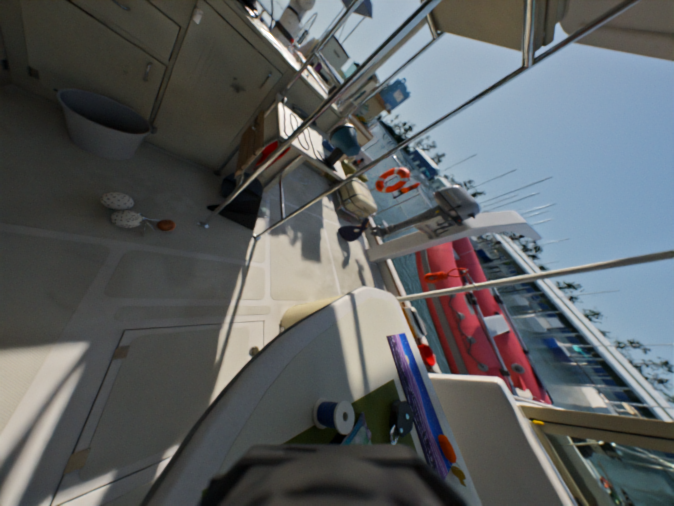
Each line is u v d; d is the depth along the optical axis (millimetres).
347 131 778
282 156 1310
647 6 897
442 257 2278
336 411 277
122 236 828
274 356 306
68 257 688
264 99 1025
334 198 2767
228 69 884
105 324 662
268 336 1024
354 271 2016
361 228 2123
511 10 497
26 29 716
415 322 1852
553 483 613
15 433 470
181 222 1039
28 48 760
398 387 464
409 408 419
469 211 1614
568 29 1226
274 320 1098
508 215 1850
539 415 723
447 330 1931
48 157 804
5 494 428
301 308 1077
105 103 894
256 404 256
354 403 357
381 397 410
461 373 1757
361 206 2532
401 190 2606
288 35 1260
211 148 1243
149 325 735
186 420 667
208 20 742
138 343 689
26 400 501
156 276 833
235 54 839
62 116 926
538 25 480
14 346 529
